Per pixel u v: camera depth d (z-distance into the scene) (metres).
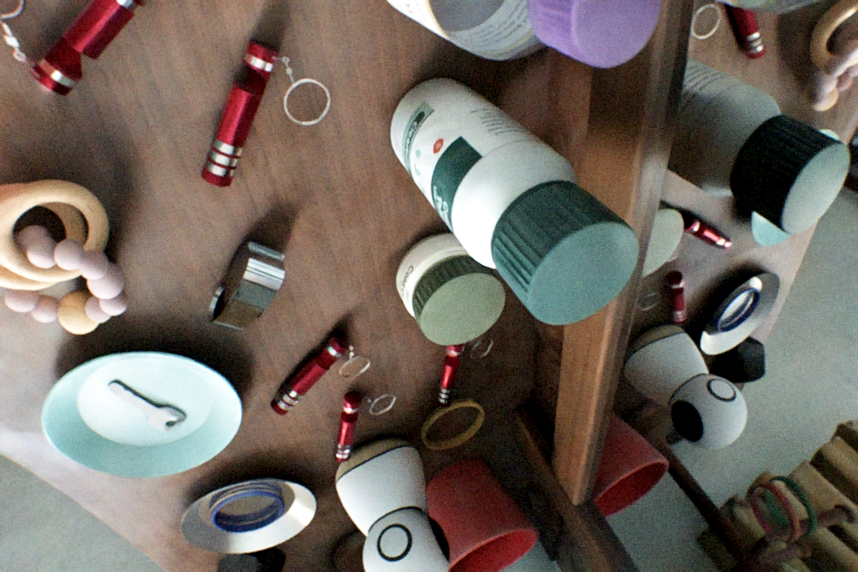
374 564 0.392
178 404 0.350
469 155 0.218
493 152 0.212
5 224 0.208
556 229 0.177
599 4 0.119
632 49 0.130
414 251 0.344
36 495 0.945
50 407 0.292
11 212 0.207
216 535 0.455
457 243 0.341
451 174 0.223
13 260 0.217
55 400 0.293
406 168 0.284
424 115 0.258
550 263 0.177
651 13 0.126
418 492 0.446
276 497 0.444
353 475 0.444
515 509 0.508
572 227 0.175
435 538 0.405
